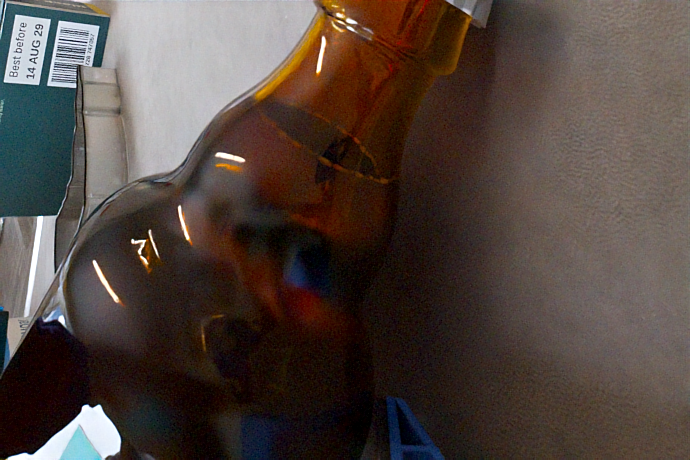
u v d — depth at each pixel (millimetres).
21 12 330
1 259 689
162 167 226
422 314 97
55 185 353
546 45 84
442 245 95
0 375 113
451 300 92
